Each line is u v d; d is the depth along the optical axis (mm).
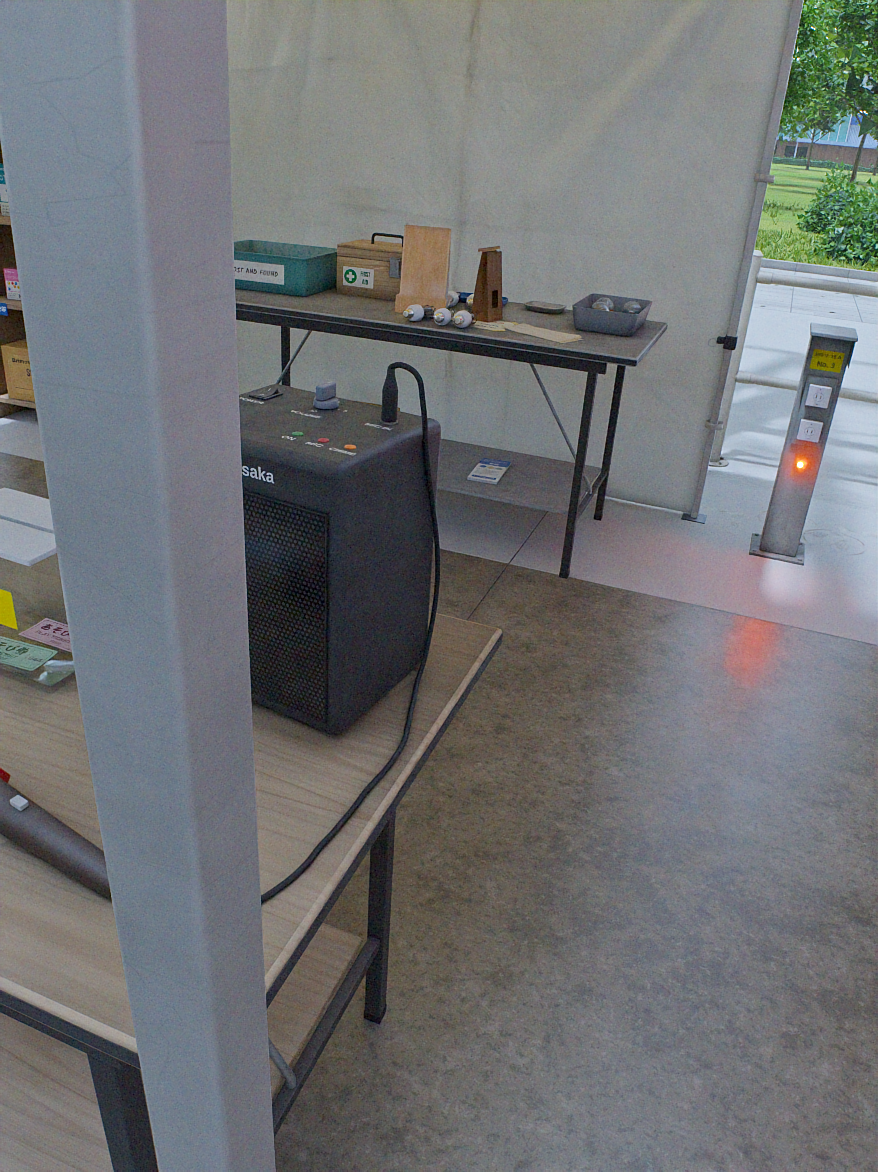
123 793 209
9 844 675
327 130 3158
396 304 2676
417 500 815
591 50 2745
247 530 756
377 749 810
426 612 902
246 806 230
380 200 3192
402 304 2672
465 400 3401
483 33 2842
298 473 708
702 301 2931
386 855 1167
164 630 182
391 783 769
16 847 673
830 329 2650
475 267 3181
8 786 681
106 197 145
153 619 181
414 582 858
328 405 816
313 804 739
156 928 229
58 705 836
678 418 3130
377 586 792
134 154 140
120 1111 650
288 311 2639
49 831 648
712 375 3019
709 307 2929
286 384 3369
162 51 140
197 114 151
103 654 191
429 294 2651
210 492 182
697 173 2799
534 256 3087
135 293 151
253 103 3221
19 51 139
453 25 2859
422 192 3138
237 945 244
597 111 2829
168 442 165
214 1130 264
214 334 171
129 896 227
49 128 143
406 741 815
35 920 613
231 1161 275
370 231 3250
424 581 877
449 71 2921
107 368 159
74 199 147
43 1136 951
